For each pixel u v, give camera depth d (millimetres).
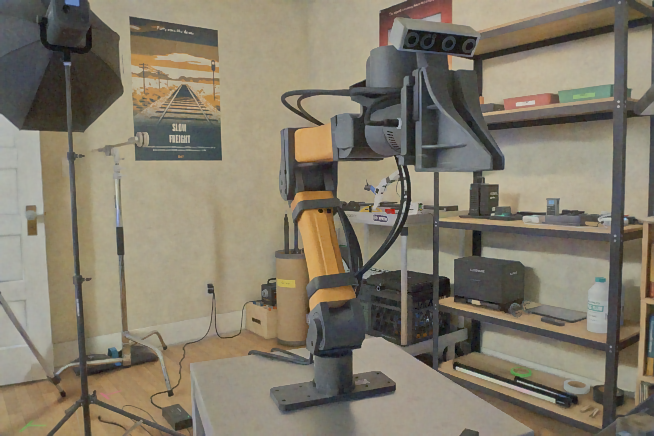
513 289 2450
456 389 825
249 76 3689
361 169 3579
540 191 2517
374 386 820
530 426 2220
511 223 2238
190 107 3429
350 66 3606
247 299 3781
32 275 2740
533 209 2554
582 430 2168
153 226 3323
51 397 2581
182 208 3437
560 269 2456
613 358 1912
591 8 1900
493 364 2656
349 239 832
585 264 2356
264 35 3745
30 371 2763
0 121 2636
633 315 2197
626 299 2217
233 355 3206
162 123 3318
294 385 828
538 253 2546
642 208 2144
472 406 762
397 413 744
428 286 2712
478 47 2569
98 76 2037
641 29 2099
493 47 2570
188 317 3505
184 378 2835
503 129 2662
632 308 2199
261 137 3779
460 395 802
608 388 1932
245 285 3765
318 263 807
